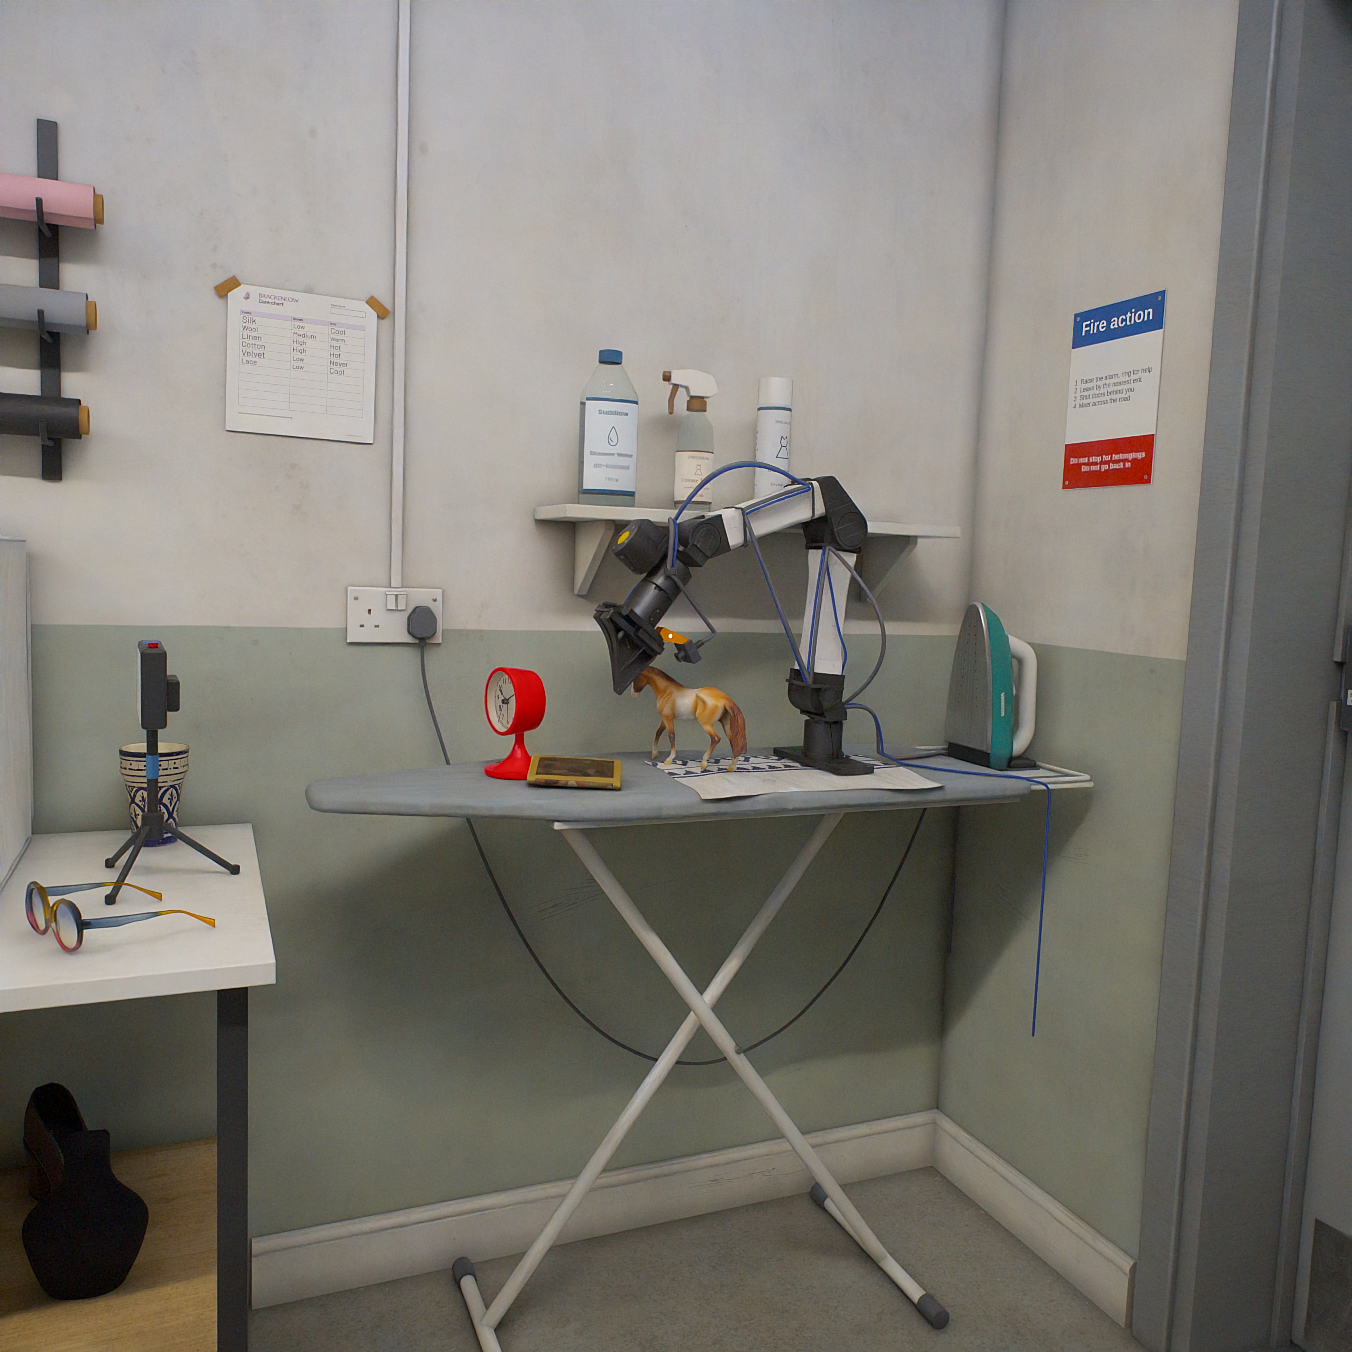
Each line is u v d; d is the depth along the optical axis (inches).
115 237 60.98
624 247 72.22
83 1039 64.40
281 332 64.58
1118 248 71.56
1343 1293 66.01
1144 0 69.55
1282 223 60.47
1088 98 73.96
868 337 79.91
